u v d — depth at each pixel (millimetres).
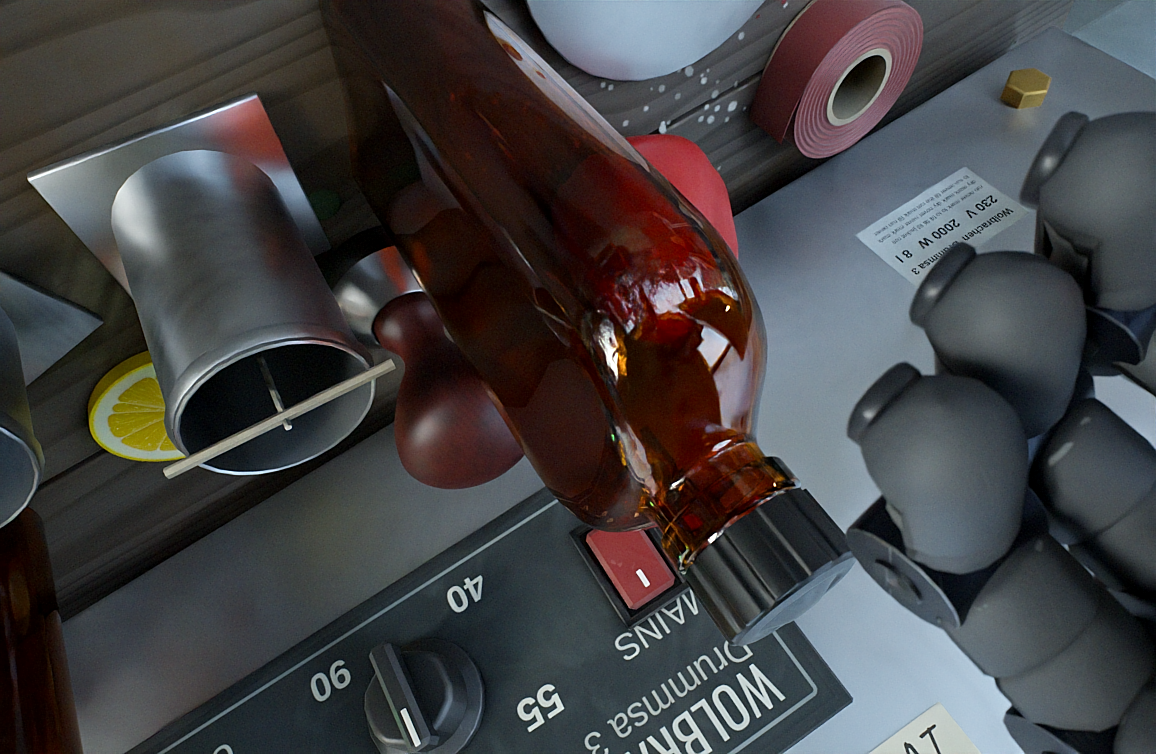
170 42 203
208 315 183
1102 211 63
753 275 363
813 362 334
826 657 271
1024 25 438
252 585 324
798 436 317
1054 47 407
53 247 226
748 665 270
